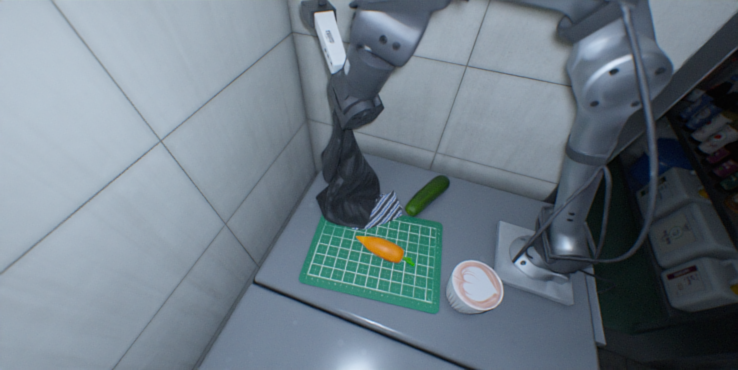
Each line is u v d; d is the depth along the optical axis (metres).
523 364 0.492
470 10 0.474
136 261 0.415
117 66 0.316
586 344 0.514
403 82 0.621
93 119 0.309
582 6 0.233
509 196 0.724
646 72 0.241
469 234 0.651
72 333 0.357
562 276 0.550
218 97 0.472
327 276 0.578
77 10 0.270
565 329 0.529
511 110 0.585
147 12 0.329
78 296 0.350
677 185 1.430
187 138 0.437
